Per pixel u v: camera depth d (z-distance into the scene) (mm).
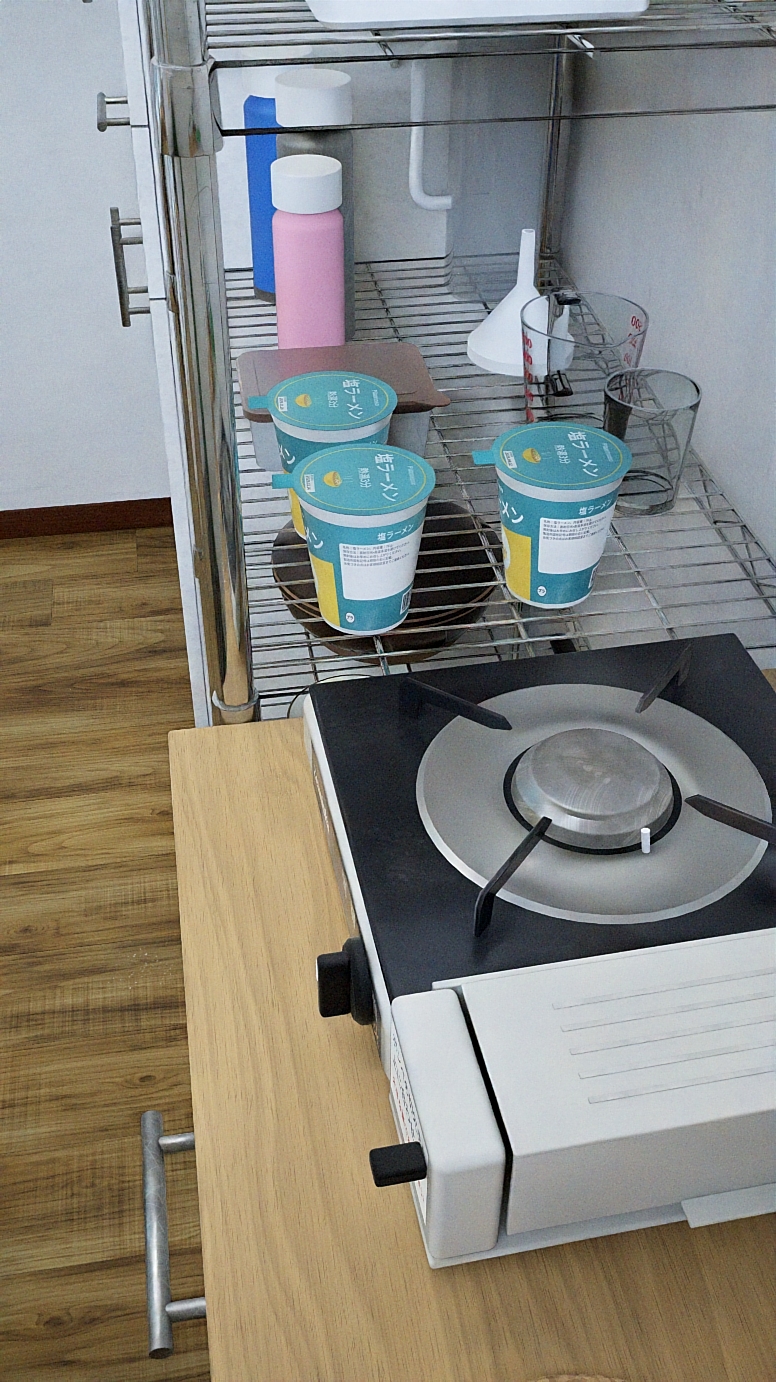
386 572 888
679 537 1245
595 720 768
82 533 2655
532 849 667
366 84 1379
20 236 2299
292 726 864
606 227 1359
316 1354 552
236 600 814
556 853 686
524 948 640
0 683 2281
